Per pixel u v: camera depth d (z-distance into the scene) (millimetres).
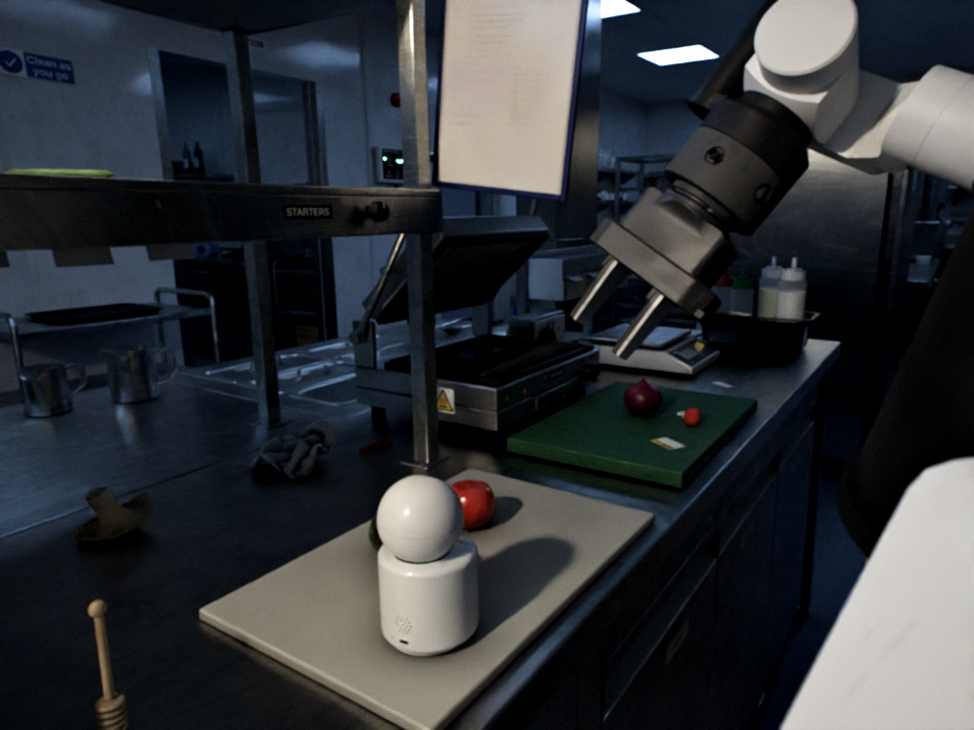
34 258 3146
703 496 988
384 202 892
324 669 590
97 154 3322
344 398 1644
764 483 1485
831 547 2668
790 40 484
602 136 7789
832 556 2600
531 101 938
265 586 721
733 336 1966
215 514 921
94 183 622
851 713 113
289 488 1005
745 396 1475
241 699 574
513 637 631
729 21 5009
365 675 582
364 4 1025
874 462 253
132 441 1218
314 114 4397
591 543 807
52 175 595
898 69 6960
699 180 516
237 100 1180
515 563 763
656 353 1662
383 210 891
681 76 7034
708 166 515
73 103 3219
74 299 3300
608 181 8042
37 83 3097
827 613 2239
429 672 585
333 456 1134
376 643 625
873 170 539
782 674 1950
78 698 581
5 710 572
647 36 5392
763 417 1327
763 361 1807
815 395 1895
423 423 1077
